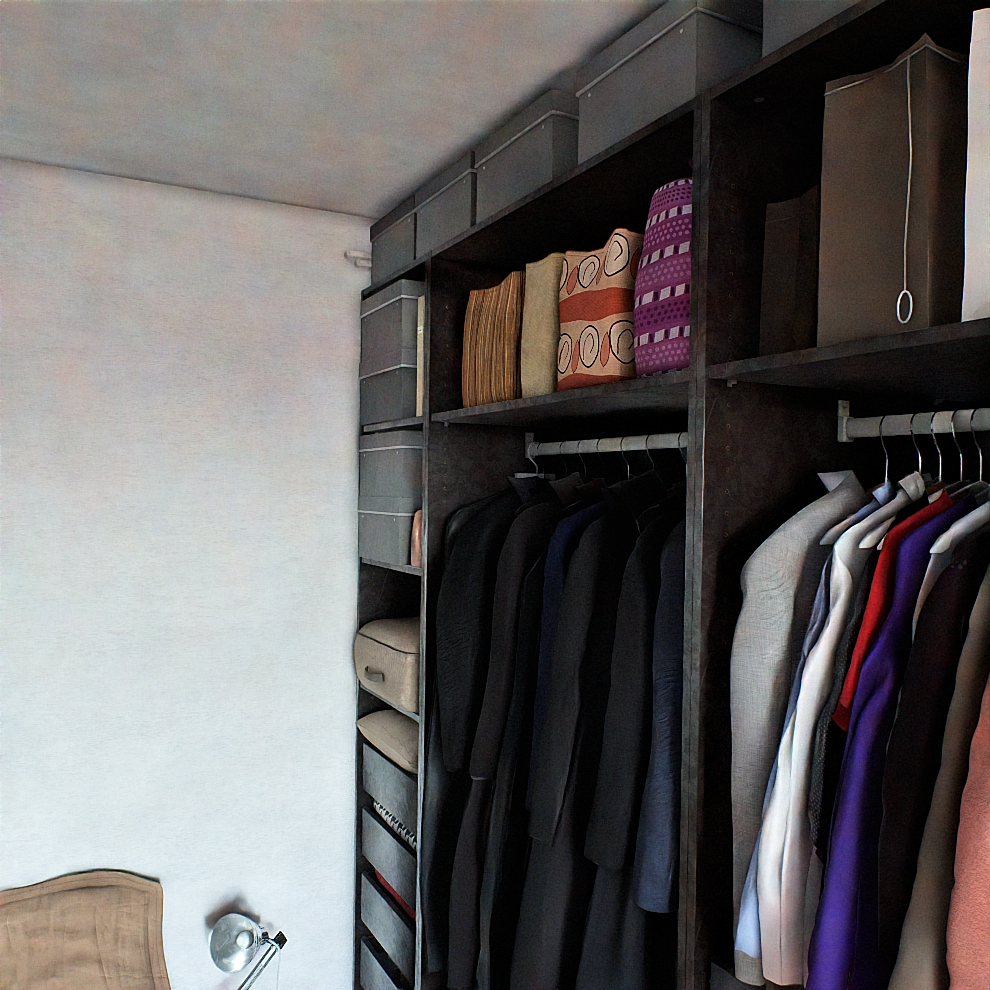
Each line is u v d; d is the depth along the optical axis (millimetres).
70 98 1843
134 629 2348
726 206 1291
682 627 1368
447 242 2075
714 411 1288
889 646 1059
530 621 1781
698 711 1287
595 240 1992
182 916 2419
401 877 2329
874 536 1143
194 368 2404
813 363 1123
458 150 2092
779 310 1285
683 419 1995
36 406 2231
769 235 1296
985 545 1017
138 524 2347
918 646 1008
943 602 999
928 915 939
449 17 1504
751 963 1180
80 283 2271
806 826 1146
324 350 2569
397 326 2330
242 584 2475
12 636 2217
